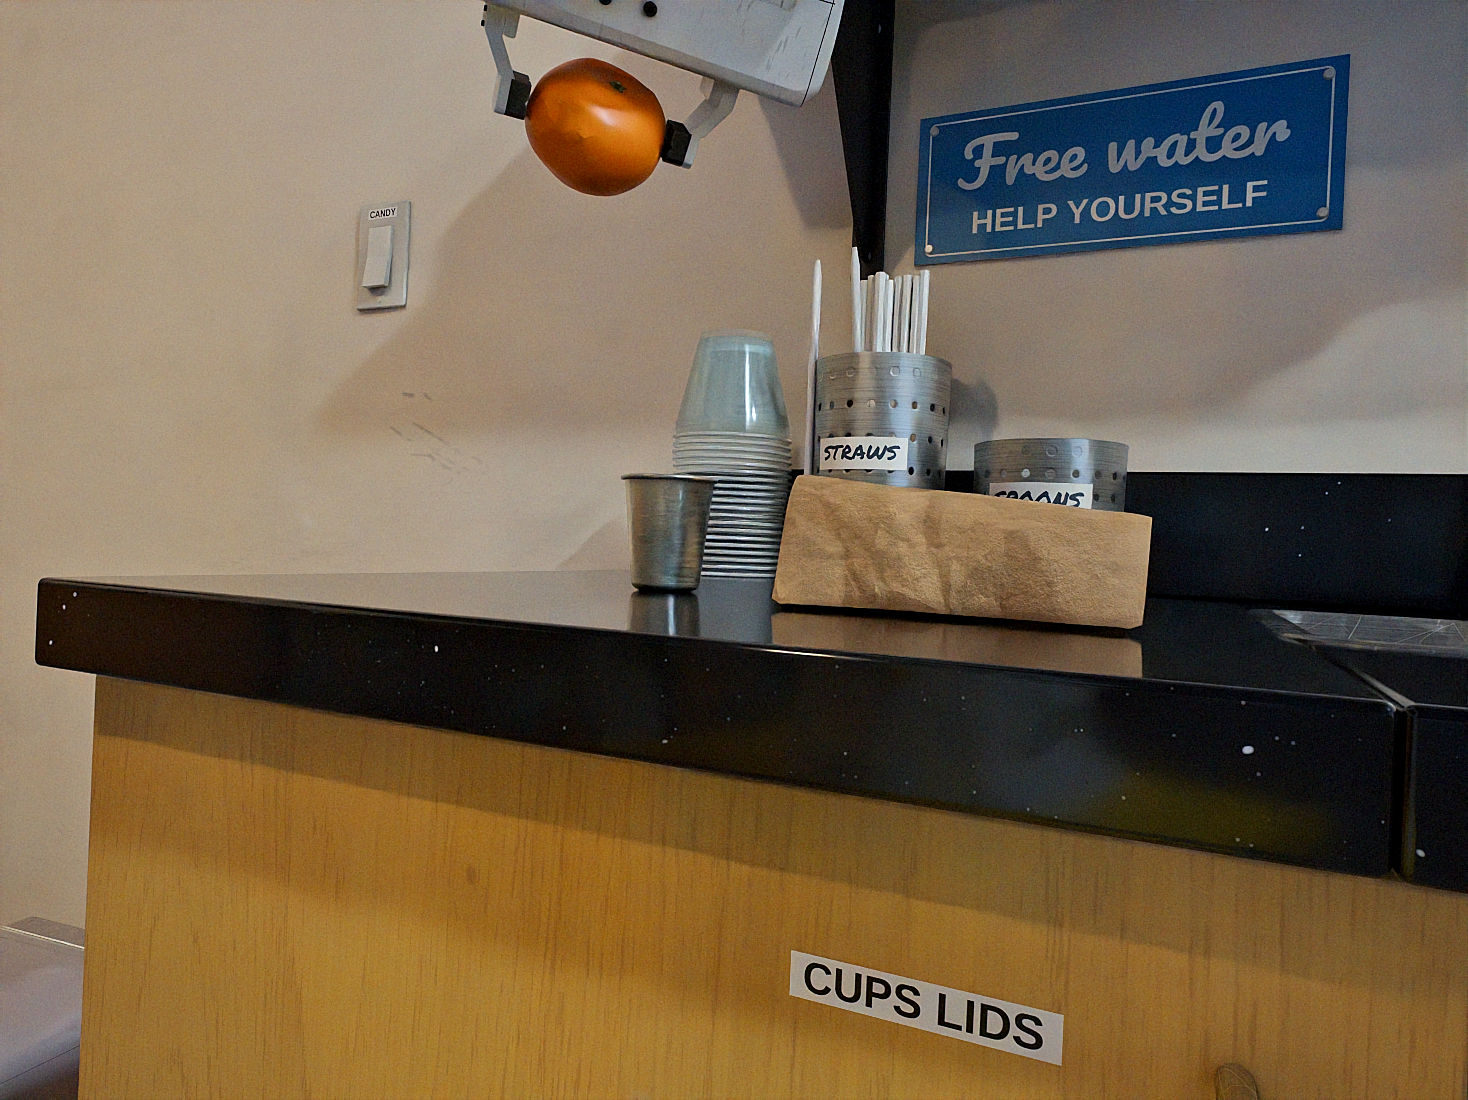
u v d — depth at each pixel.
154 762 0.368
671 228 0.882
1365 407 0.648
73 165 1.276
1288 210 0.666
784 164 0.834
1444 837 0.178
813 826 0.252
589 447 0.917
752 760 0.238
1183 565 0.672
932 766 0.219
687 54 0.448
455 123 0.994
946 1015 0.236
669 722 0.249
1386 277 0.644
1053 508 0.353
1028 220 0.742
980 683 0.215
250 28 1.131
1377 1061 0.198
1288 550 0.644
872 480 0.649
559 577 0.566
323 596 0.332
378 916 0.318
